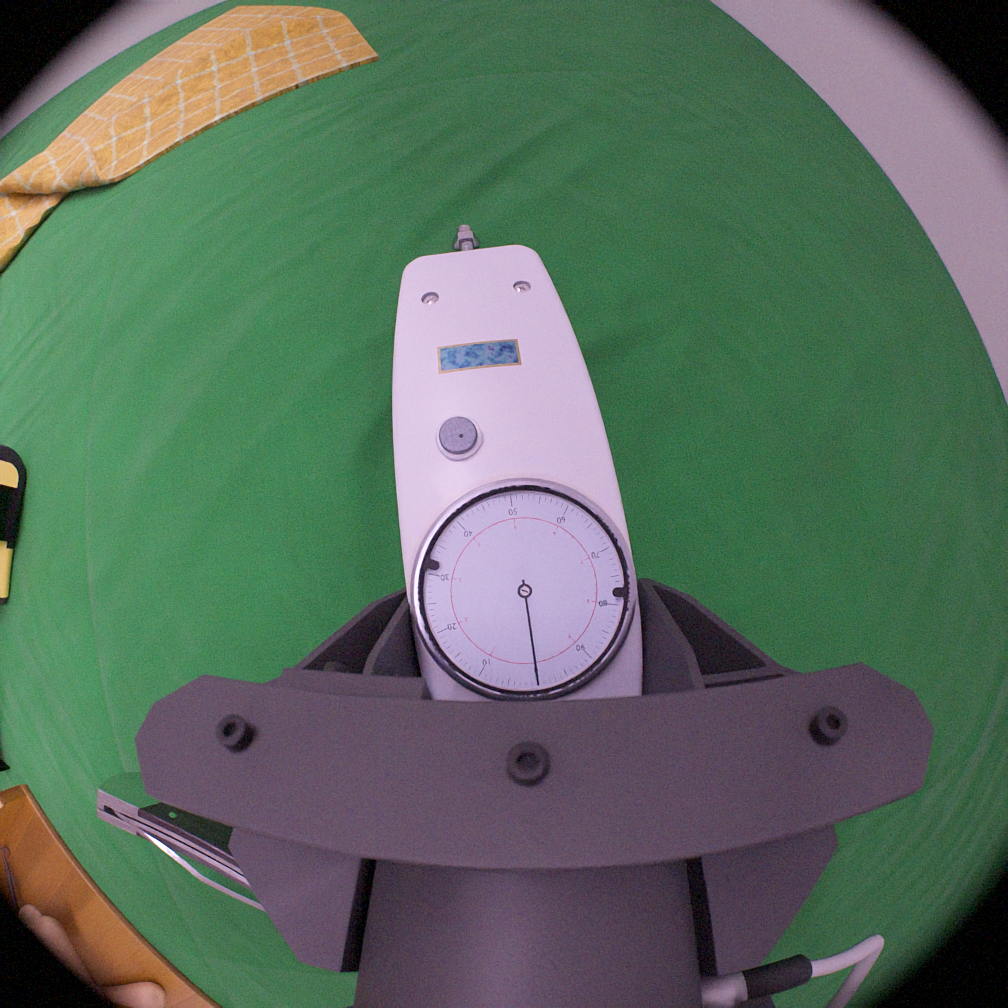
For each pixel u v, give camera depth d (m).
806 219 0.184
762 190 0.187
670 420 0.162
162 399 0.165
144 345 0.170
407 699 0.051
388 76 0.205
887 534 0.154
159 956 0.113
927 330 0.174
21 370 0.171
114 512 0.156
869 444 0.161
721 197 0.184
